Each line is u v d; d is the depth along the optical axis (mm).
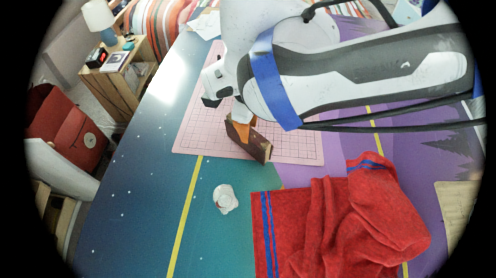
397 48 141
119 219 476
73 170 760
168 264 425
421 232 411
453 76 135
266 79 197
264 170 561
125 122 1531
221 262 432
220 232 469
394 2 2939
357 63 160
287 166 569
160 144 605
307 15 223
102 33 1192
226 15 259
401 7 2067
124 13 1450
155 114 671
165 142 609
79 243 433
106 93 1262
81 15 1733
